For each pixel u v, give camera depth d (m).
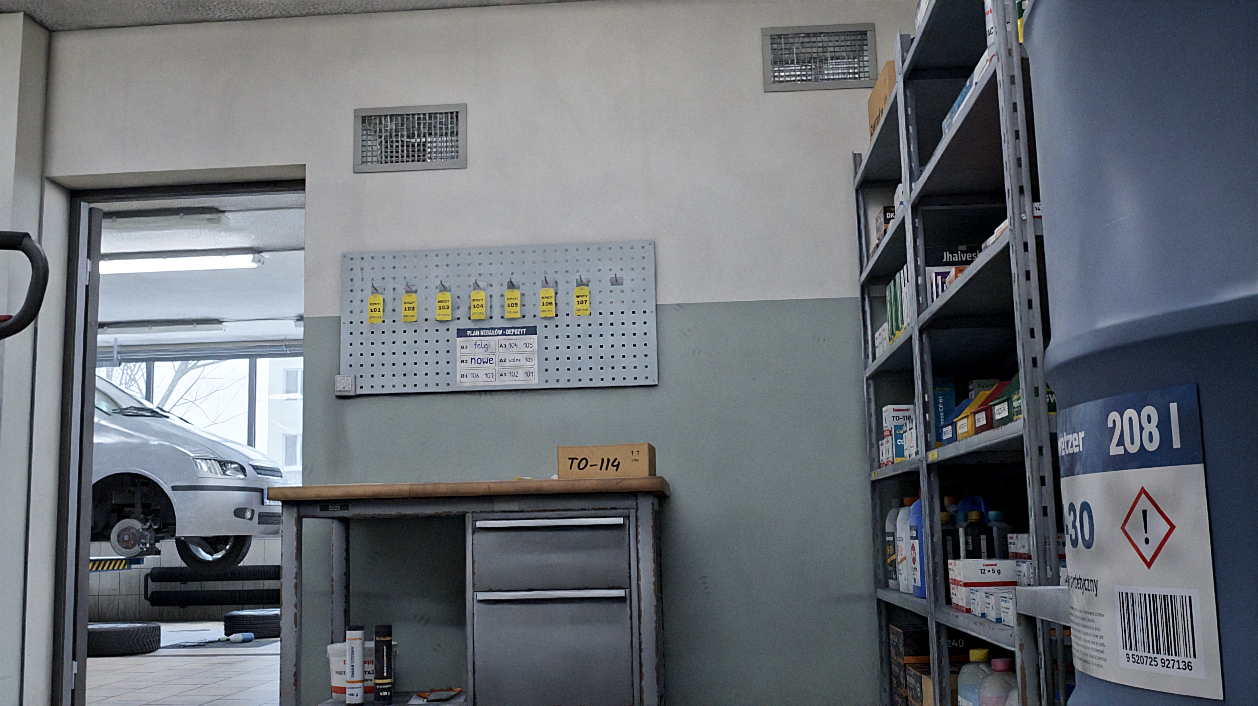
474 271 4.208
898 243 3.619
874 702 3.944
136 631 7.817
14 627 4.101
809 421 4.086
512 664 3.452
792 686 3.967
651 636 3.435
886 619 3.947
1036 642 1.899
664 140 4.255
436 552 4.100
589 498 3.505
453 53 4.349
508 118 4.302
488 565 3.496
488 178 4.275
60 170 4.380
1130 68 0.836
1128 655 0.828
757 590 4.017
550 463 4.119
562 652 3.448
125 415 8.866
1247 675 0.734
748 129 4.242
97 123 4.397
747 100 4.258
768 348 4.129
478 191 4.271
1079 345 0.881
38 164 4.358
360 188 4.299
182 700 5.531
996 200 3.084
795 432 4.083
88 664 7.264
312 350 4.226
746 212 4.201
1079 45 0.893
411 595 4.085
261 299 9.565
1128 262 0.835
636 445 3.777
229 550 9.936
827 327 4.127
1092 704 0.885
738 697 3.972
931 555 2.941
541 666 3.446
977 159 2.799
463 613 4.066
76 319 4.485
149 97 4.398
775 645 3.989
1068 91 0.909
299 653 3.518
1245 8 0.761
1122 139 0.843
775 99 4.252
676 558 4.048
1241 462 0.745
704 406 4.115
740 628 4.003
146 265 7.886
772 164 4.219
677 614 4.022
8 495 4.098
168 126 4.378
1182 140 0.794
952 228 3.450
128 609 11.241
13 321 1.974
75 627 4.435
